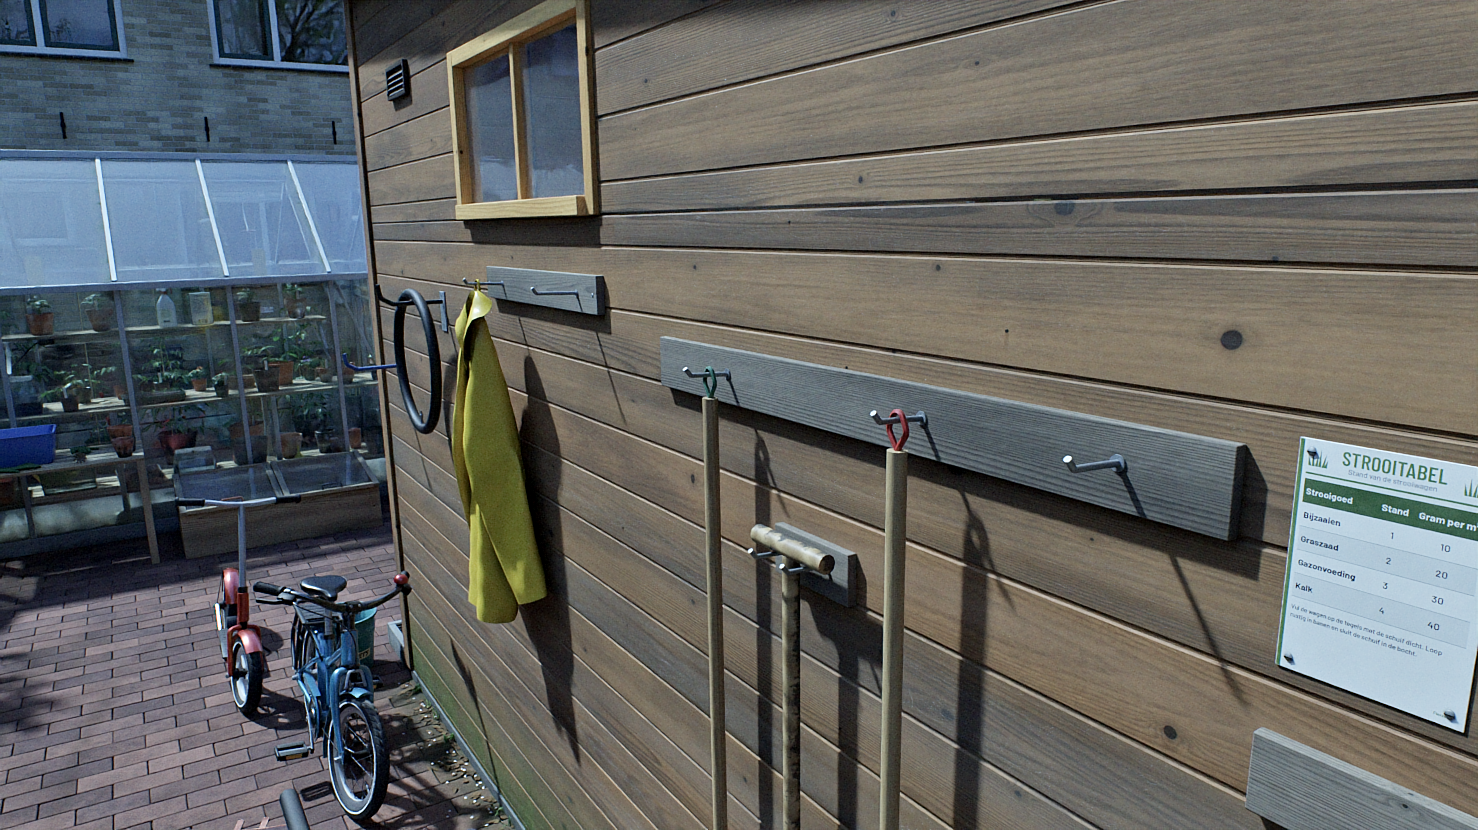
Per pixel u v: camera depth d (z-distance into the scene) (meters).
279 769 3.311
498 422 2.344
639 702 2.052
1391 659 0.769
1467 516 0.712
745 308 1.509
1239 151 0.824
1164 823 0.975
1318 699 0.828
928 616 1.239
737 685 1.684
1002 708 1.148
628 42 1.720
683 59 1.570
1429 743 0.757
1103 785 1.035
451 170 2.680
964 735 1.210
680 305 1.682
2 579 5.172
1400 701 0.767
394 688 3.888
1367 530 0.773
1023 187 1.024
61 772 3.302
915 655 1.271
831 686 1.443
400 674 4.011
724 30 1.460
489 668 2.998
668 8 1.589
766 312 1.462
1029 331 1.042
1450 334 0.708
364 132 3.493
